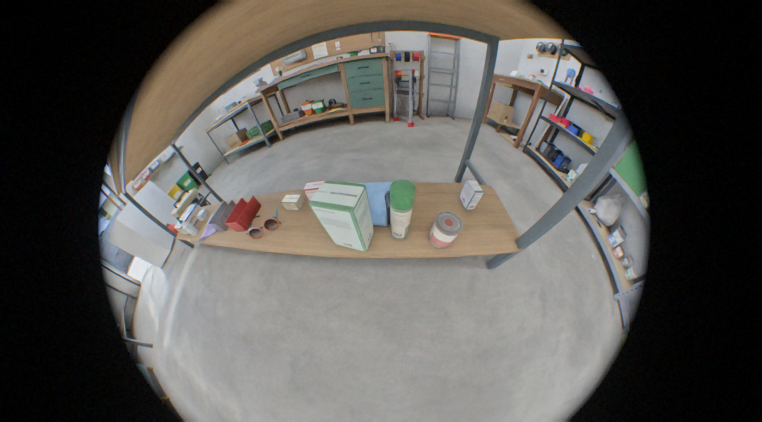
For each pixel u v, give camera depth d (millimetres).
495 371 282
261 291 554
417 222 459
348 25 235
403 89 1238
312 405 277
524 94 1002
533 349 277
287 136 1942
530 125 1135
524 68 753
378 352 402
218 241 506
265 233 498
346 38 986
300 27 177
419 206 497
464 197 466
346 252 422
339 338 439
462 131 1413
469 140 611
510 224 412
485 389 251
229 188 1237
